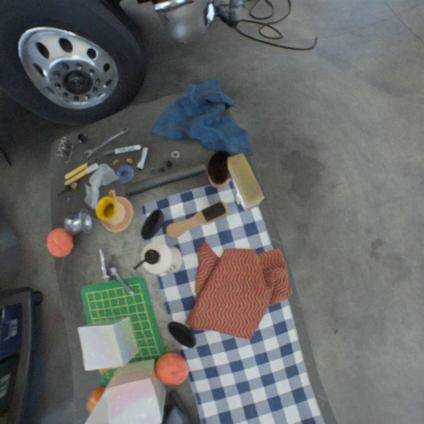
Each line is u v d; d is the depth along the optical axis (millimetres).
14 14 851
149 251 383
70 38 976
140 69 1312
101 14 902
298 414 423
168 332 499
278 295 497
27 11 847
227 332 470
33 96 1164
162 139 648
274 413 426
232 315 487
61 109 1355
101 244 568
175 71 1813
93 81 1222
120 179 602
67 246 522
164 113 667
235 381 453
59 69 1049
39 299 1251
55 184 630
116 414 344
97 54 1092
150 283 536
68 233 542
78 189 619
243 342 484
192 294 524
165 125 656
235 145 622
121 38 1030
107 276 523
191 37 1177
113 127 675
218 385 452
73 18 884
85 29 932
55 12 857
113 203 526
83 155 652
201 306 489
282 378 448
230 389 447
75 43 995
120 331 434
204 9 1056
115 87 1400
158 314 513
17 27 886
